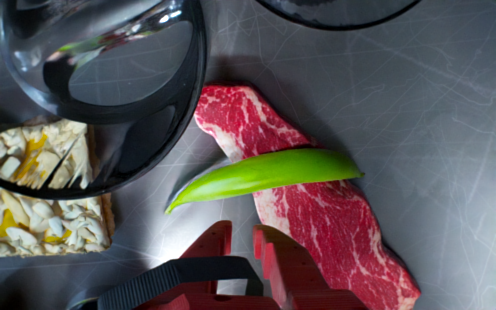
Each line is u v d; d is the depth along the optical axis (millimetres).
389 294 277
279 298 197
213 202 277
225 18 253
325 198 263
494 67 256
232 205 277
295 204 265
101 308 167
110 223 273
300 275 195
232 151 259
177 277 165
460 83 259
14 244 266
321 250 271
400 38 254
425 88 260
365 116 264
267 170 247
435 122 264
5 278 290
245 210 278
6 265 288
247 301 160
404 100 262
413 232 280
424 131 266
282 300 191
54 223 262
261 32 254
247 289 184
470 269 285
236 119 255
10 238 267
